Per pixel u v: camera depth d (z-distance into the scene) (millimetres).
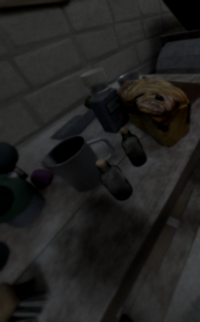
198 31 888
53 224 265
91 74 365
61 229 258
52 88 609
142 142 407
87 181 297
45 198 318
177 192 301
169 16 1260
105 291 176
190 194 861
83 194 309
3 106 482
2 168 87
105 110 411
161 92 317
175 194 294
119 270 192
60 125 604
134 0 908
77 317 160
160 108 292
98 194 302
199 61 816
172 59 907
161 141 368
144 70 1103
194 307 638
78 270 200
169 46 965
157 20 1132
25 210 261
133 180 314
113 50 850
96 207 279
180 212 775
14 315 143
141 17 990
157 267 601
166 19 1230
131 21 923
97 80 378
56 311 167
